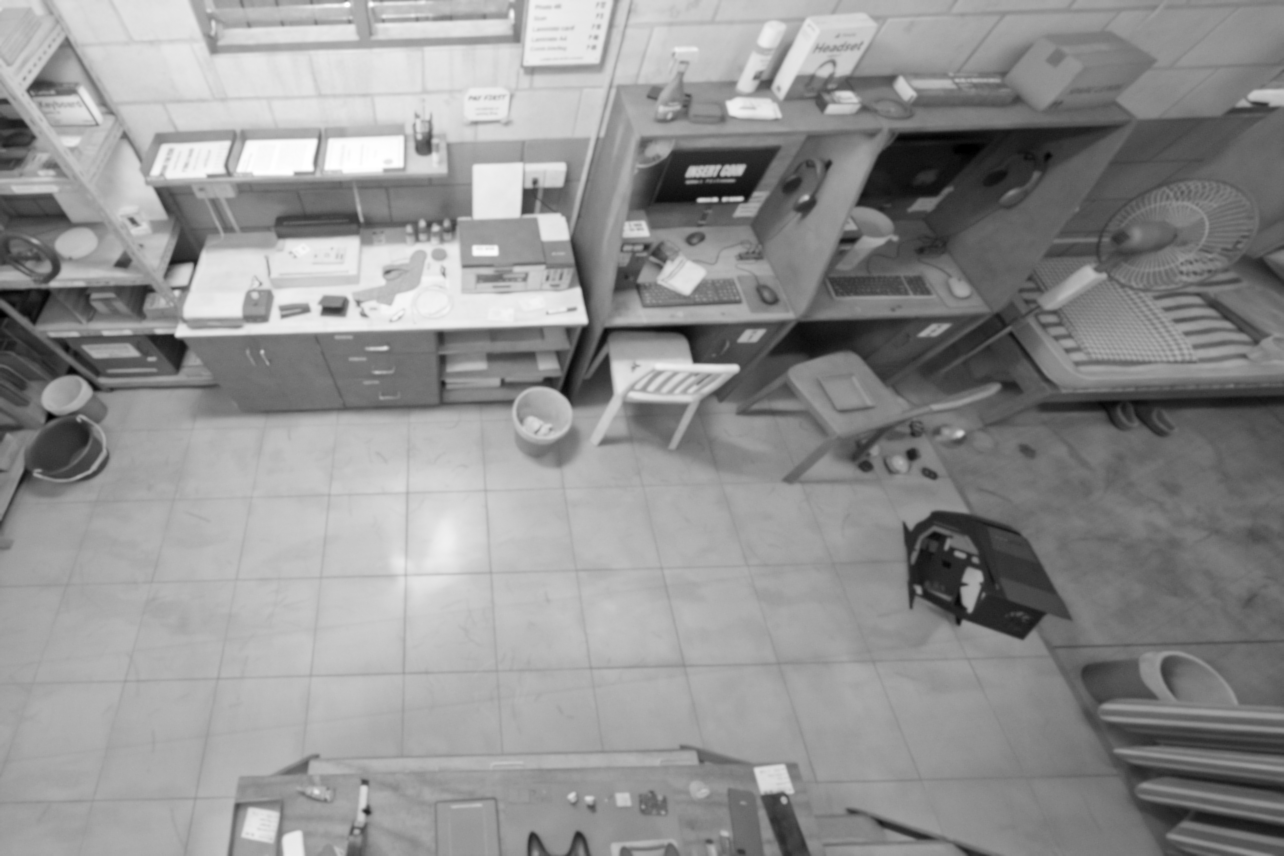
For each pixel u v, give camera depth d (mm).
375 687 2088
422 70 1788
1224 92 1922
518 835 1267
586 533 2397
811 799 1872
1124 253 1926
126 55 1723
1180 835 1689
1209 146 2123
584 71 1802
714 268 2264
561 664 2117
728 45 1739
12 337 2696
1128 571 2258
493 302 2137
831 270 2134
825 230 1931
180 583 2318
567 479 2539
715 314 2129
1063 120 1662
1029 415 2668
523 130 1991
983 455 2557
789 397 2755
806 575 2279
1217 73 1860
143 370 2720
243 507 2498
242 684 2104
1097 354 2293
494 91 1844
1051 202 1888
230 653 2165
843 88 1786
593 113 1937
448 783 1326
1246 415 2641
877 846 1452
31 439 2456
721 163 2010
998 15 1678
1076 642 2118
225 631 2209
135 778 1948
